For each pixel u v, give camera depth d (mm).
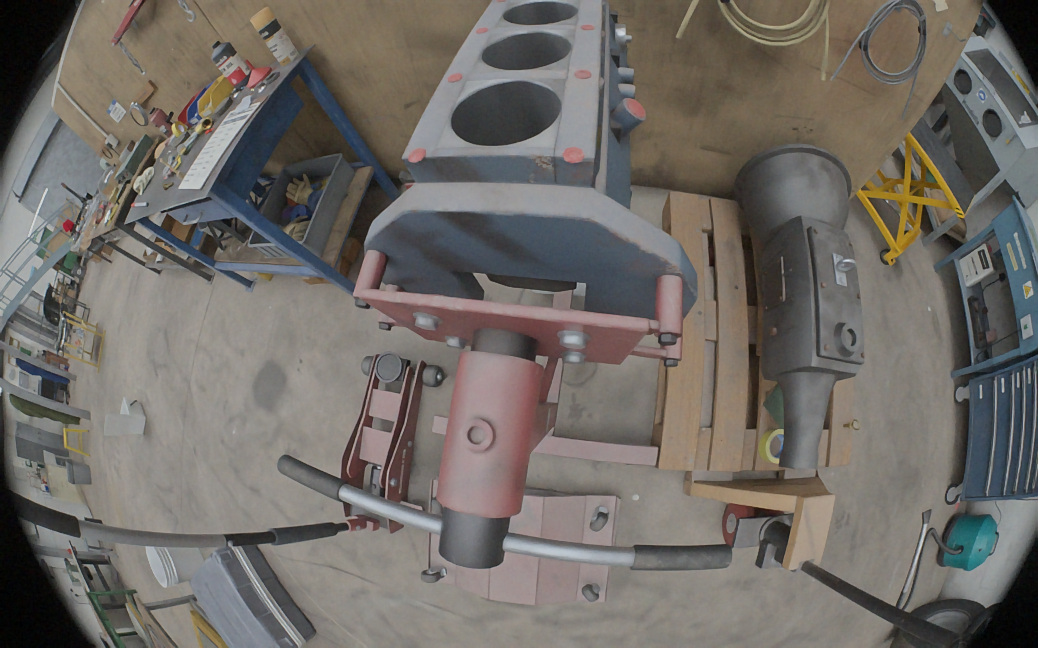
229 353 1401
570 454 960
